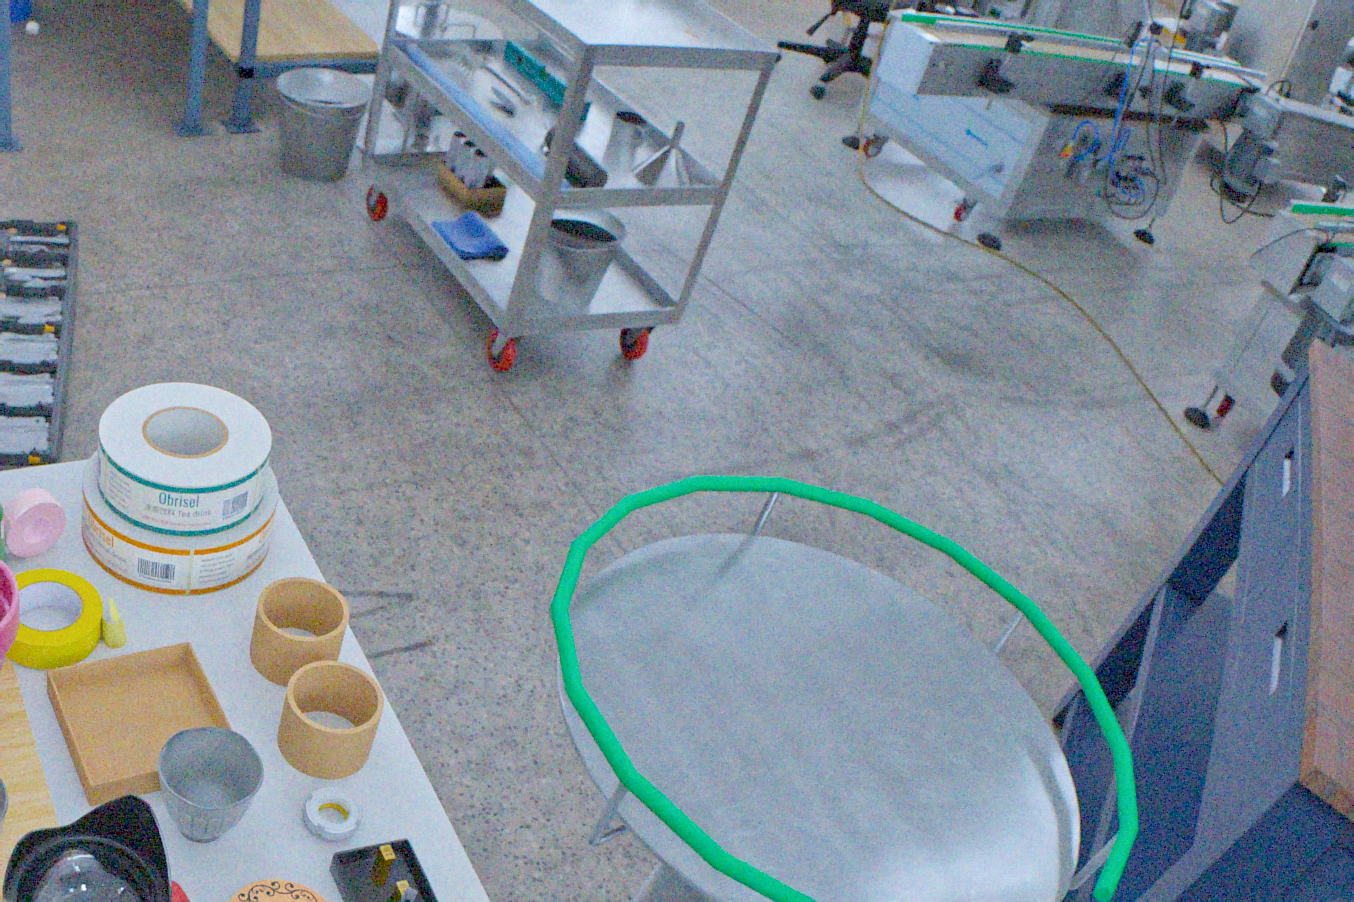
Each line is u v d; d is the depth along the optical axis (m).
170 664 1.176
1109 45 2.911
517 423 2.750
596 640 1.130
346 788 1.096
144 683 1.164
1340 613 1.113
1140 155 3.353
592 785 2.100
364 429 2.713
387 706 1.157
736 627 1.148
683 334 3.035
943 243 3.516
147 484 1.161
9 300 2.759
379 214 3.283
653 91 4.099
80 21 4.253
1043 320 3.261
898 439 2.799
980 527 2.602
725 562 1.206
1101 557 2.564
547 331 2.739
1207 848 1.151
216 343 2.910
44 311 2.732
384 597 2.376
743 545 1.224
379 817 1.076
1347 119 3.951
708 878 0.965
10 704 1.147
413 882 1.031
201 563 1.209
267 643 1.144
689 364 2.946
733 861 0.898
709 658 1.120
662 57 2.242
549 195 2.448
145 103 3.788
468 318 3.026
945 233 3.558
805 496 1.194
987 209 3.731
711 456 2.708
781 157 3.817
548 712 2.202
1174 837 1.539
